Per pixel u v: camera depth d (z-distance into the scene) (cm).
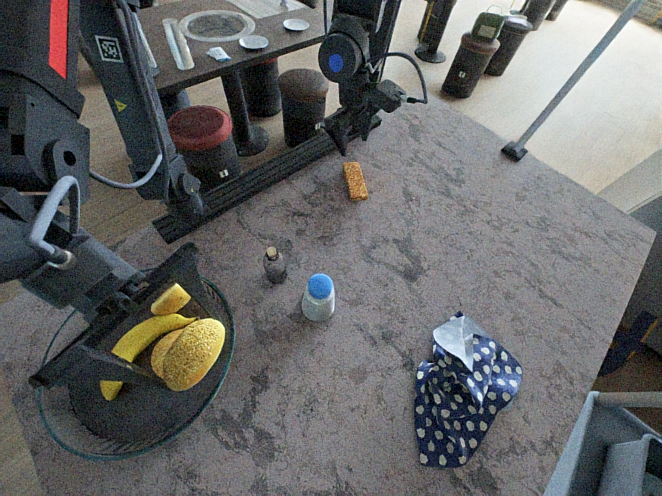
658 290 116.6
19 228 19.4
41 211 13.6
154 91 36.6
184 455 36.3
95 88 215.6
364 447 38.4
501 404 41.7
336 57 38.3
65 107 22.9
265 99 200.5
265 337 45.1
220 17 144.1
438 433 39.9
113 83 32.9
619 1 451.4
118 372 22.8
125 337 39.3
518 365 45.9
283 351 44.2
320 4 343.0
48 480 33.6
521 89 272.1
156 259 50.7
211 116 138.6
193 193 46.5
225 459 36.4
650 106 280.2
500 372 44.8
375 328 47.4
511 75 286.1
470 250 57.7
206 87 227.9
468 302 51.4
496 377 44.1
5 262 18.1
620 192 136.3
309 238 55.9
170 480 34.8
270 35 133.5
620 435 72.9
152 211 159.0
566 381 45.3
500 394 42.0
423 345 46.6
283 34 135.2
